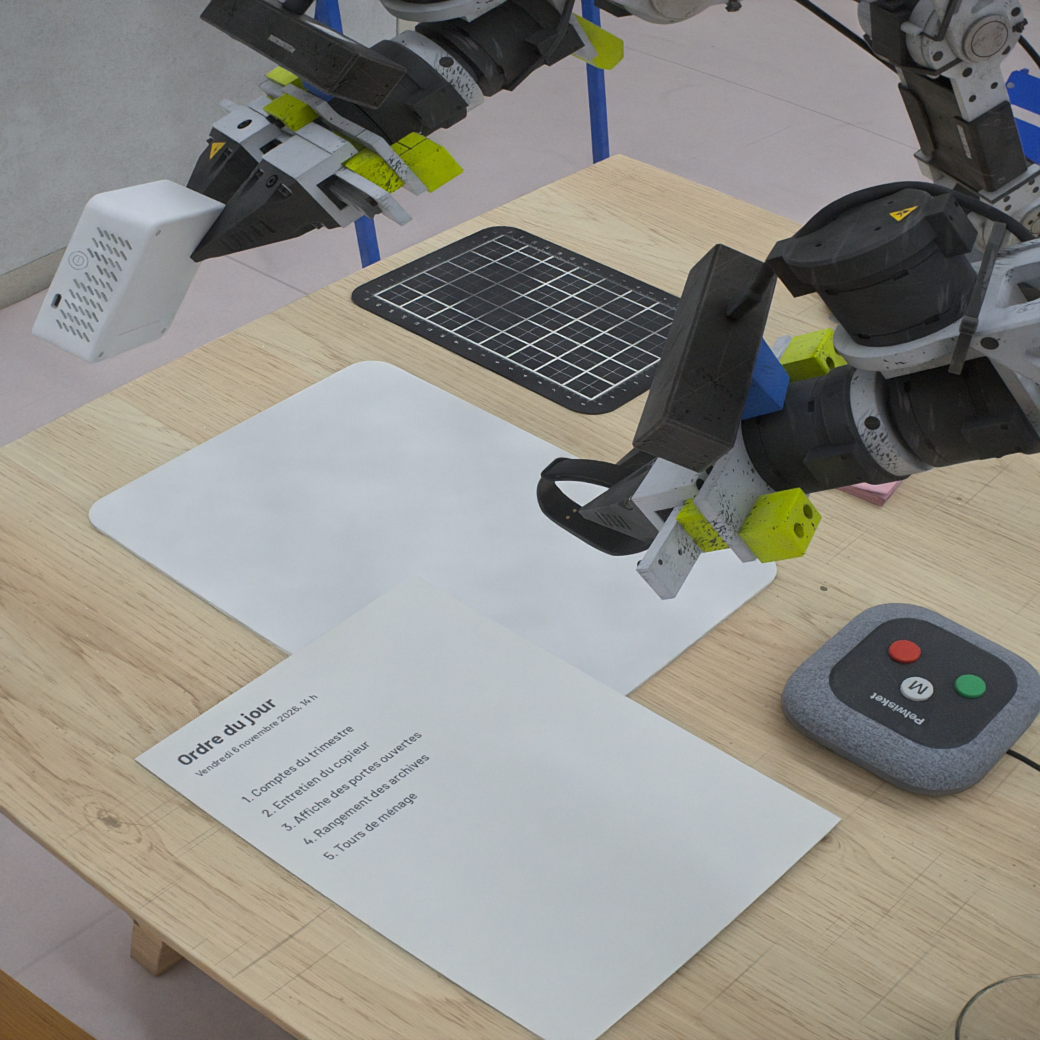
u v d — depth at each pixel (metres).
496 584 0.884
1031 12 3.556
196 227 0.658
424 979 0.684
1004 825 0.763
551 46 0.663
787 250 0.539
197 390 1.018
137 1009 1.371
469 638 0.842
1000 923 0.713
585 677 0.822
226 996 1.391
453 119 0.682
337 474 0.952
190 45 2.173
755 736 0.808
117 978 1.397
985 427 0.535
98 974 1.399
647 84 2.958
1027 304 0.503
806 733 0.792
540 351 1.063
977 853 0.749
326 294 1.112
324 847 0.736
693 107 2.883
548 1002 0.672
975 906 0.722
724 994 0.682
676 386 0.551
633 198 1.242
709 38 3.180
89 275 0.639
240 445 0.970
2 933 1.427
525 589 0.882
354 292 1.112
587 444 0.990
